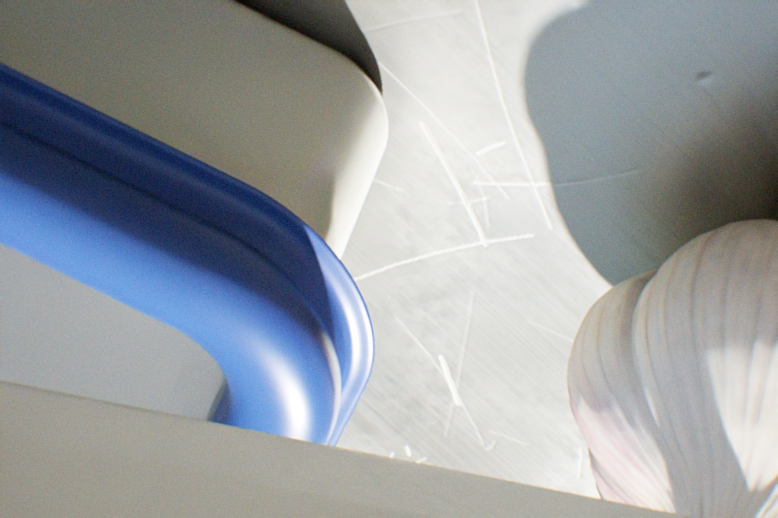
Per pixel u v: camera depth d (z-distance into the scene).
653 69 0.291
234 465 0.071
